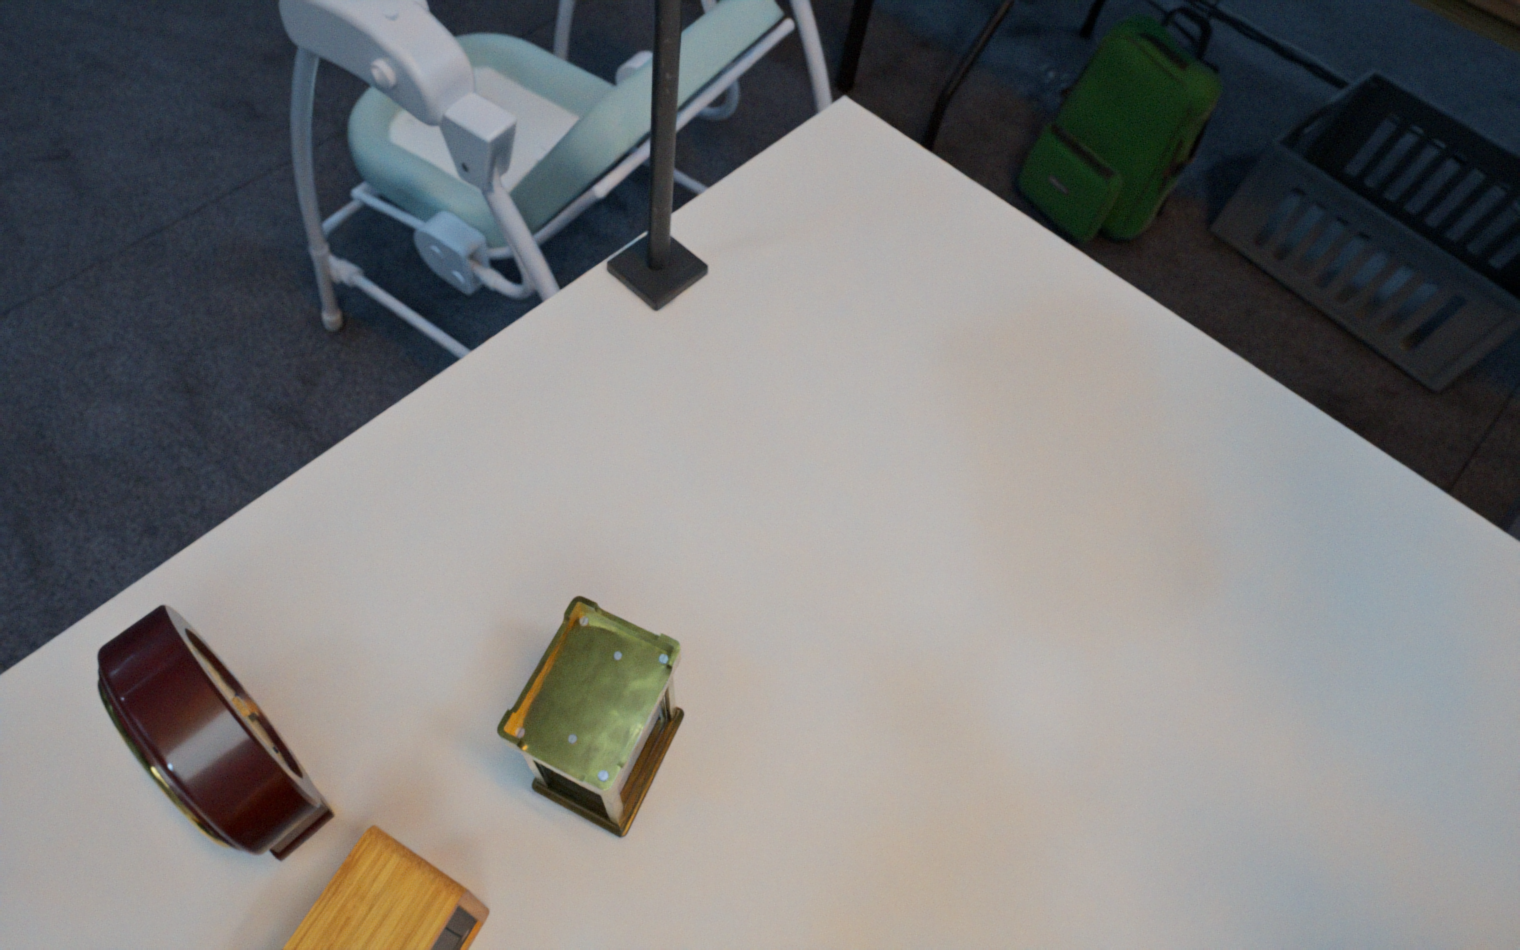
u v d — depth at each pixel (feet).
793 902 1.807
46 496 5.156
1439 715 2.046
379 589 2.106
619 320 2.530
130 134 6.647
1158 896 1.836
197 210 6.304
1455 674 2.096
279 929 1.751
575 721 1.622
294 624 2.057
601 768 1.577
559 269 6.143
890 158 2.898
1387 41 7.759
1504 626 2.161
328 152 6.626
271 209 6.324
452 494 2.238
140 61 7.055
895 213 2.776
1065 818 1.906
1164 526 2.264
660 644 1.674
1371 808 1.938
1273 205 6.083
